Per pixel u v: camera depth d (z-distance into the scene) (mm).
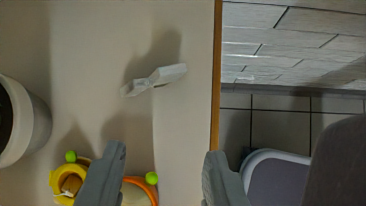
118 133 360
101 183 120
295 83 1092
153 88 365
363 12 434
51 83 372
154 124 359
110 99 366
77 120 364
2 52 382
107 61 372
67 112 366
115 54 373
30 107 290
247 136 1258
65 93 369
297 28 538
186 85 364
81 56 375
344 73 870
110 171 130
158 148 355
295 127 1253
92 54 375
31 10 388
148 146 356
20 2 391
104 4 384
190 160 352
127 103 364
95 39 377
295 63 800
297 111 1264
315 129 1248
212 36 371
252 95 1282
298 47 654
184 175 349
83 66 373
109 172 129
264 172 992
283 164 992
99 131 361
